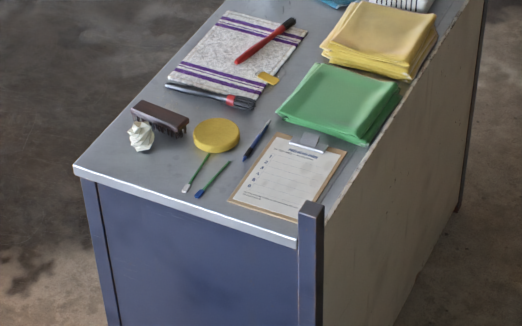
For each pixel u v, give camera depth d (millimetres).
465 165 3268
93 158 2309
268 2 2733
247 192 2212
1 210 3437
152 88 2483
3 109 3817
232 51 2574
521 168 3522
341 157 2285
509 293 3129
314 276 2164
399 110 2387
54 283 3202
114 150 2326
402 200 2661
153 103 2442
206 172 2267
